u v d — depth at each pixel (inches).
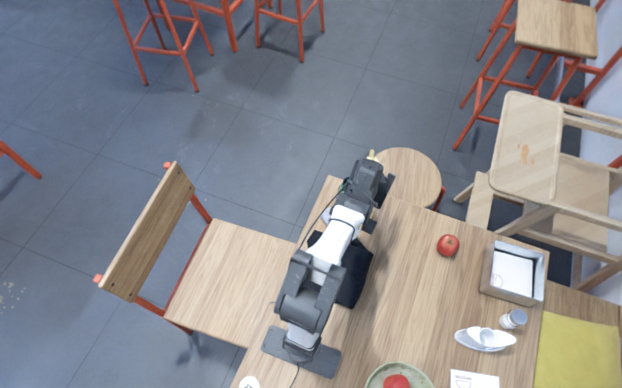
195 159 84.73
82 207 78.93
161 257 74.04
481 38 104.18
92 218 77.78
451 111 91.94
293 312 25.33
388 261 43.58
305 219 78.12
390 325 40.28
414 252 44.12
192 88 94.56
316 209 46.60
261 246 56.02
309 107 92.07
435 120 90.59
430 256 43.91
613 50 87.43
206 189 81.19
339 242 27.53
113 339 66.96
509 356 38.97
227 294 52.69
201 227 77.07
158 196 43.93
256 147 86.41
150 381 63.91
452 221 46.02
